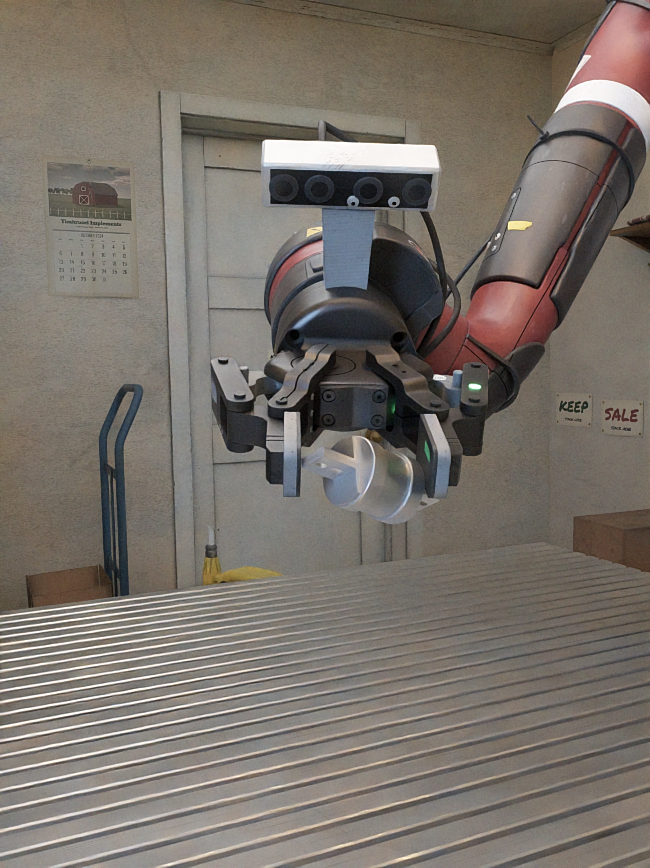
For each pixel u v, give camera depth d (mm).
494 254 643
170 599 1259
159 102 2608
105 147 2552
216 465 2943
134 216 2597
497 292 623
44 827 633
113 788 698
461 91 3044
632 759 725
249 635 1082
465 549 3206
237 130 2807
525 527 3315
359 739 773
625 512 2752
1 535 2516
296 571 3100
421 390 360
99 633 1101
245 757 746
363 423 375
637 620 1119
